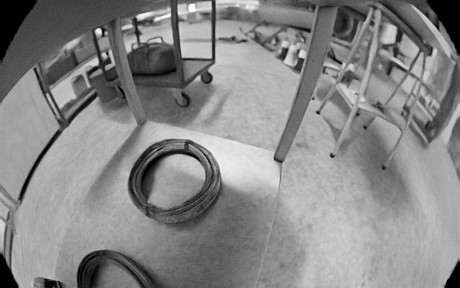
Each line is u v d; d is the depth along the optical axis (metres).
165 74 1.093
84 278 0.204
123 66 0.422
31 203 0.447
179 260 0.334
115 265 0.289
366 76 0.531
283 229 0.619
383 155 0.936
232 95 1.267
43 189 0.567
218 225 0.404
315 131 1.036
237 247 0.368
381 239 0.521
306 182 0.771
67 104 1.120
